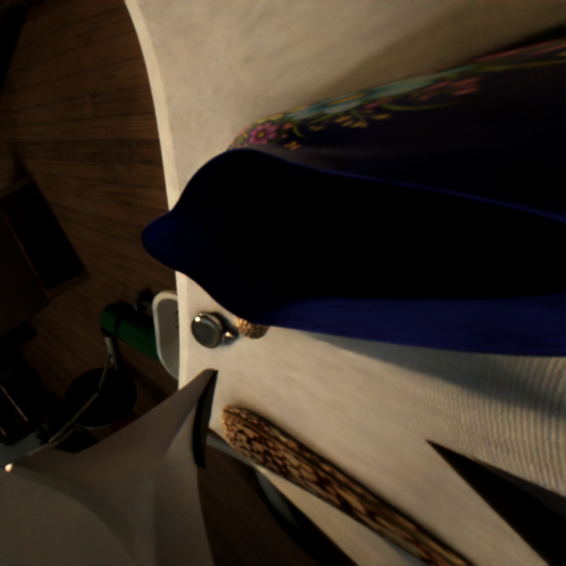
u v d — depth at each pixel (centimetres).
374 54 16.6
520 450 21.8
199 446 7.5
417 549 27.5
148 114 103.5
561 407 20.1
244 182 20.5
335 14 16.8
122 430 6.7
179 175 30.0
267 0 17.7
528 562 25.2
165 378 160.2
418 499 26.5
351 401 24.6
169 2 21.3
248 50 18.6
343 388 24.3
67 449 305.5
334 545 119.6
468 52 16.0
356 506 28.1
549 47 12.4
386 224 17.1
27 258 176.5
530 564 25.2
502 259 14.9
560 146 10.4
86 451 5.8
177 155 29.2
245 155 19.6
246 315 15.2
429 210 17.0
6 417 387.6
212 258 17.7
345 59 16.9
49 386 386.3
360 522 28.4
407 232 16.6
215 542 190.8
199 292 33.9
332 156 10.6
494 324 10.9
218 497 161.9
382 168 9.8
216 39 19.8
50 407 383.6
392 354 21.5
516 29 15.7
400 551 30.1
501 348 10.4
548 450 21.3
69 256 194.7
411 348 20.9
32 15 127.3
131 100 106.8
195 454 7.5
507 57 12.5
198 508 6.6
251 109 20.2
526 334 10.5
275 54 17.9
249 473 131.1
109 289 172.0
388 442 25.0
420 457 24.6
